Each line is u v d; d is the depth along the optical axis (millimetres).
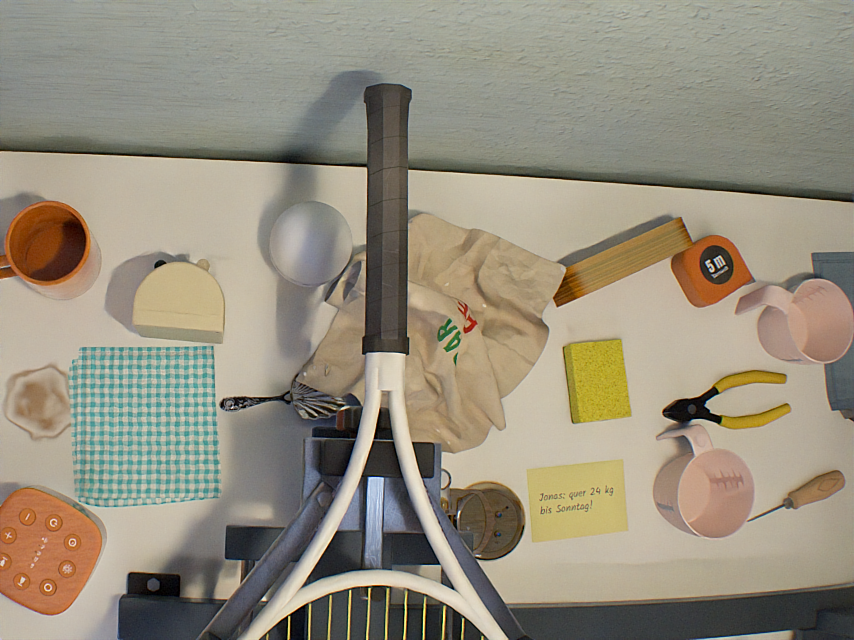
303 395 908
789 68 675
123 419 897
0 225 939
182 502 887
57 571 809
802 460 902
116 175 952
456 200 953
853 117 757
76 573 811
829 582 874
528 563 879
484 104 810
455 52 707
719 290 904
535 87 764
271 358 917
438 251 911
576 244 946
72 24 690
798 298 918
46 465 891
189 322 822
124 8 661
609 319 930
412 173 958
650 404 913
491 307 925
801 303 921
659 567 879
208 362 906
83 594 866
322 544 612
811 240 953
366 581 609
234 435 901
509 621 641
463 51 704
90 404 899
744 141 848
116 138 952
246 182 953
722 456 846
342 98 816
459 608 607
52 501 824
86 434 893
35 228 908
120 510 884
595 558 880
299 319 925
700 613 829
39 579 807
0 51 743
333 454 646
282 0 640
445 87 778
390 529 665
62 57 752
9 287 926
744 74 697
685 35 642
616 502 891
